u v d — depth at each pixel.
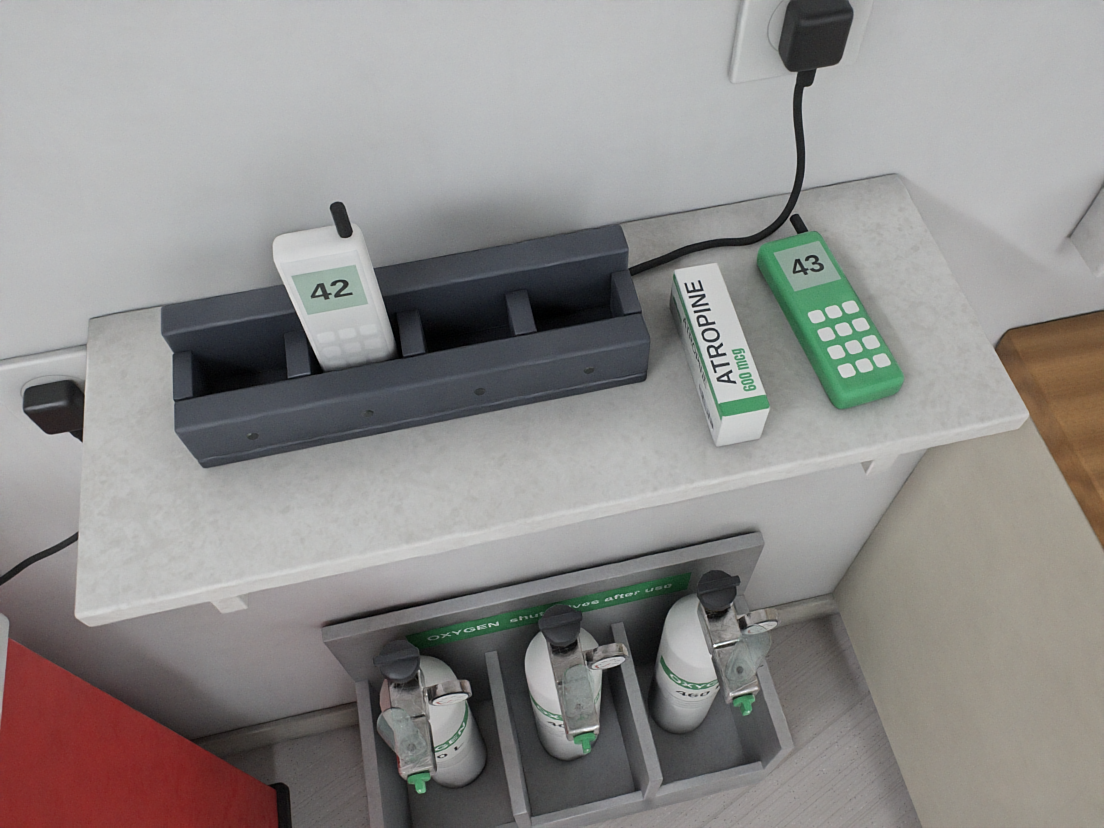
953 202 0.771
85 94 0.513
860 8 0.569
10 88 0.501
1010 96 0.679
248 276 0.660
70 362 0.681
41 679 0.820
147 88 0.518
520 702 1.638
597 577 1.260
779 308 0.656
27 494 0.831
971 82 0.658
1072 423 0.916
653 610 1.422
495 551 1.173
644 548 1.279
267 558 0.565
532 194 0.654
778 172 0.692
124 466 0.598
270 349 0.599
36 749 0.790
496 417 0.613
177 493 0.588
